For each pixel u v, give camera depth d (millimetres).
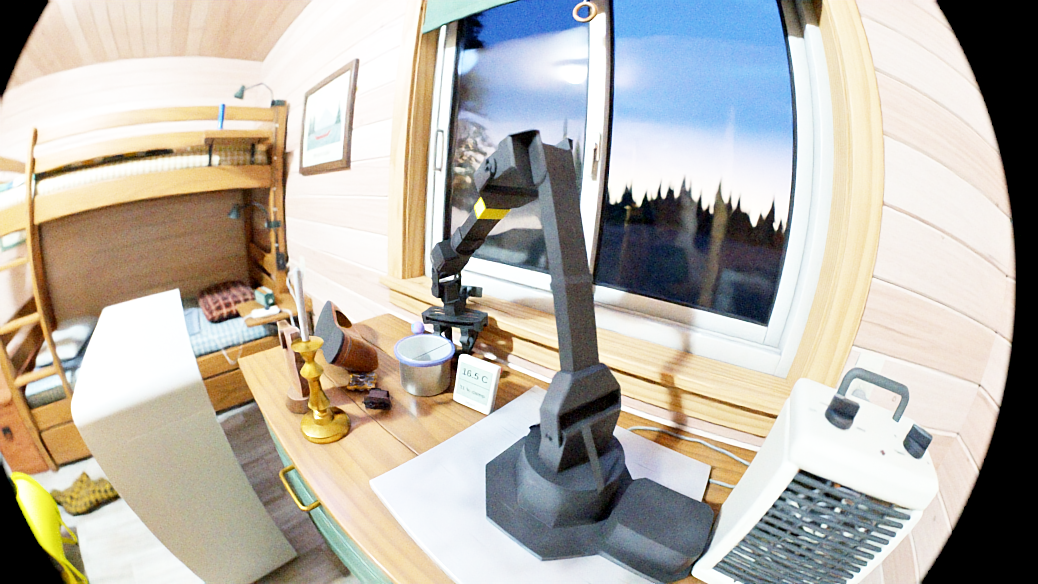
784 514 137
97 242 953
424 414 503
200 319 1377
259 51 1523
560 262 299
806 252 371
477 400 517
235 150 1279
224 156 1125
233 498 510
